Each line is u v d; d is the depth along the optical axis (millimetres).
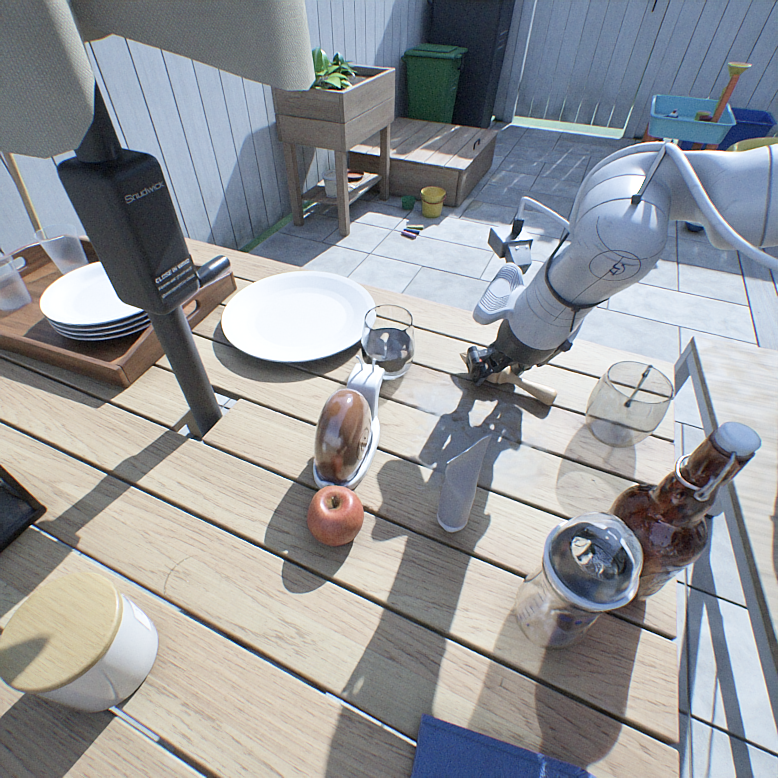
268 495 548
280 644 432
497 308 514
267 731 385
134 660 386
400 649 430
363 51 2911
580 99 3912
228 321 760
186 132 1870
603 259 355
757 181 300
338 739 381
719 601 1171
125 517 526
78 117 226
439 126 3324
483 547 503
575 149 3724
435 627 445
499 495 552
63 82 216
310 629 442
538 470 577
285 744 378
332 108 2138
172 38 258
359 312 793
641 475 573
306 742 380
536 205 530
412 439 612
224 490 553
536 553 499
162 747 379
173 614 451
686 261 2424
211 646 430
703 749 956
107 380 677
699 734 974
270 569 484
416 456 592
